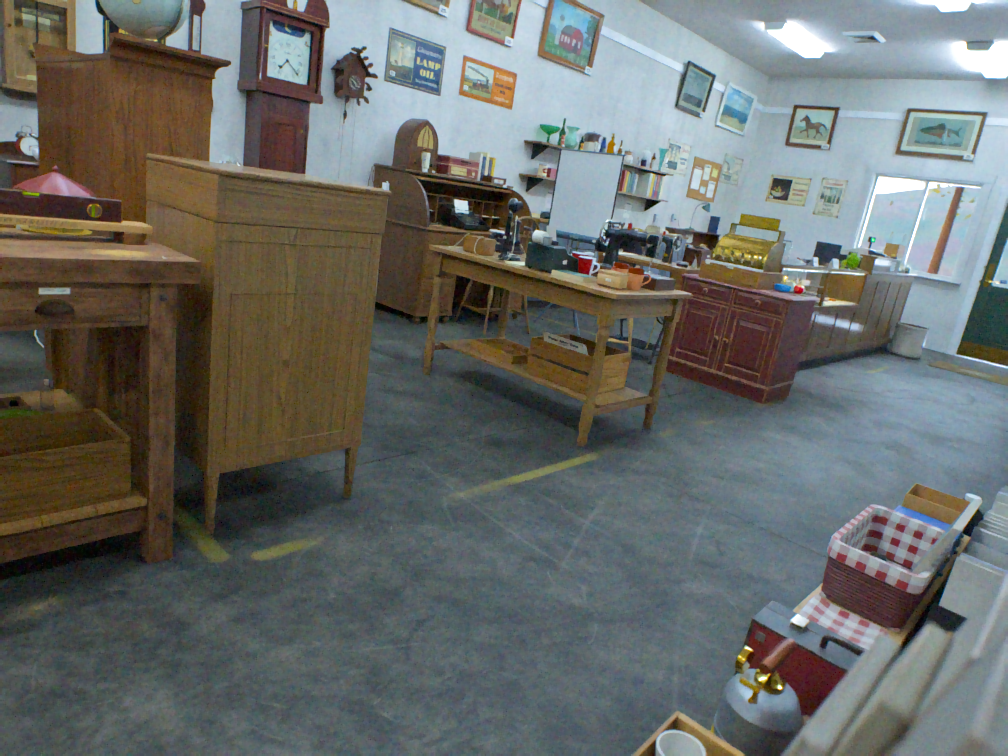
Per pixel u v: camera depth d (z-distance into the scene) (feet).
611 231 11.570
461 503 8.116
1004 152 26.165
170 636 5.181
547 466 9.638
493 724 4.845
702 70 27.462
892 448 13.229
